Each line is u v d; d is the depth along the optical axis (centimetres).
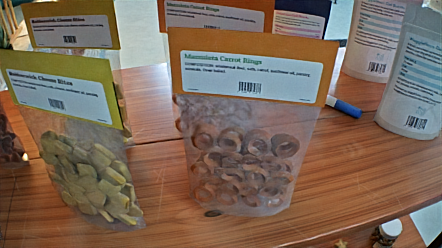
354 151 49.2
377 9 54.5
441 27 39.4
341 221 39.9
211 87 30.6
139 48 333.3
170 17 39.5
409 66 44.6
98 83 24.9
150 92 60.1
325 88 28.8
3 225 37.7
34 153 48.3
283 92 29.8
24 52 25.0
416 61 43.5
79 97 26.7
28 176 44.6
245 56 27.9
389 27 55.6
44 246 36.2
